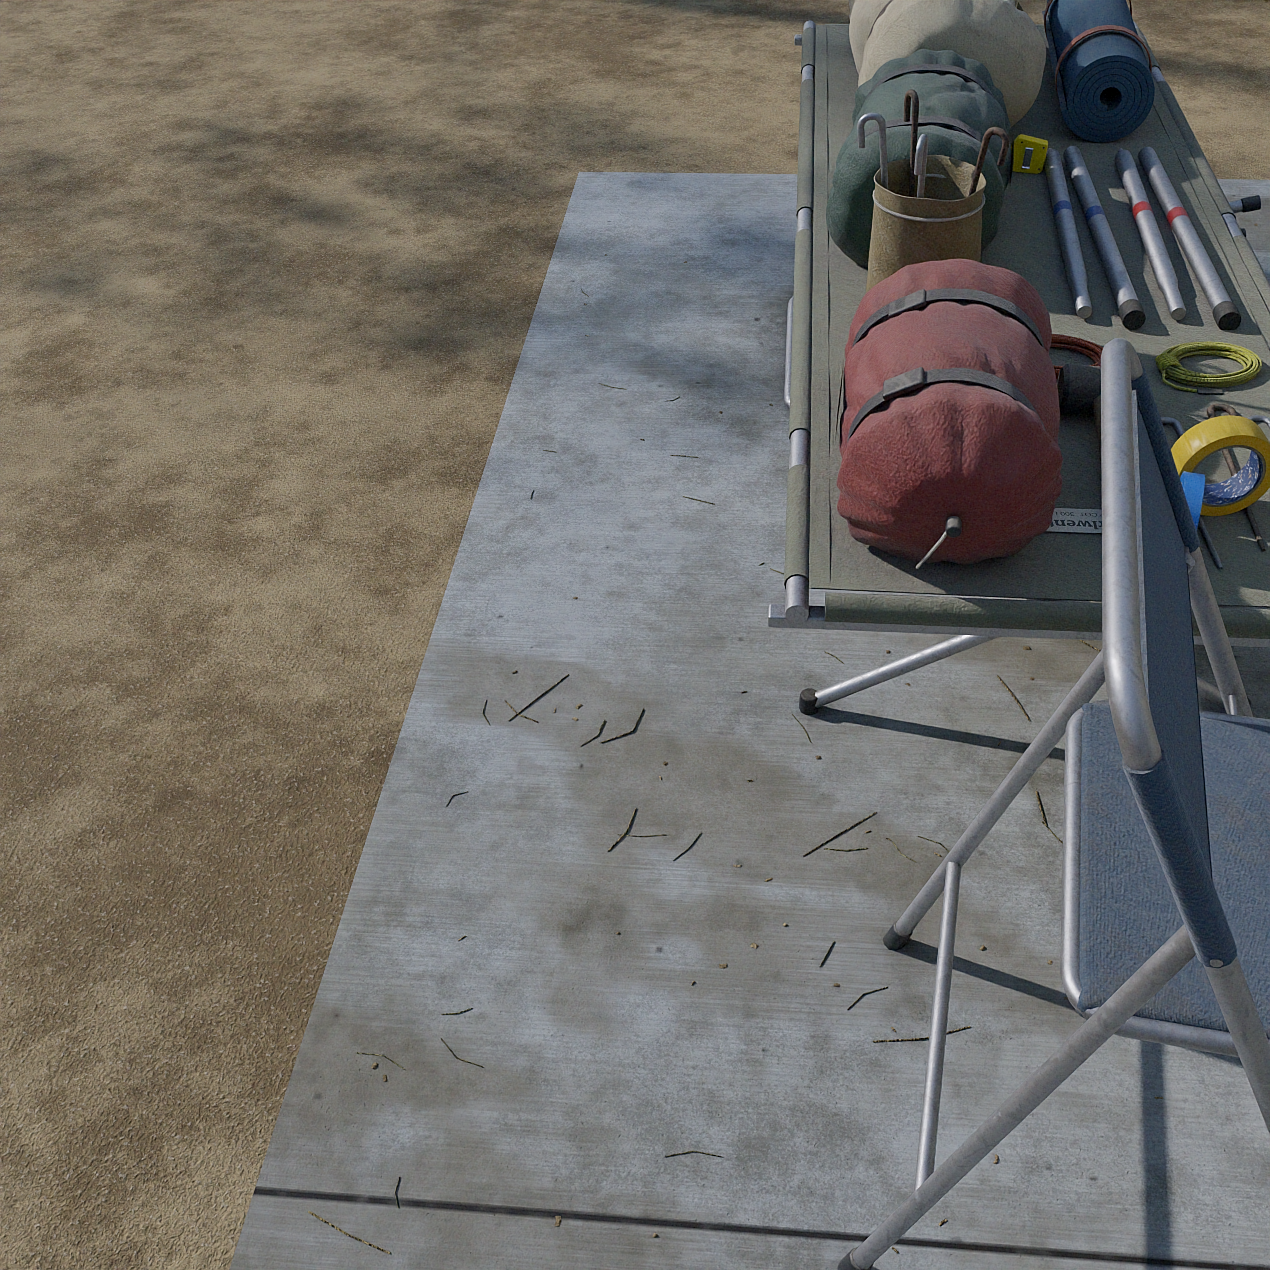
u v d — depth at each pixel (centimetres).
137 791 189.2
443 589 220.0
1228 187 322.8
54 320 290.3
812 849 178.2
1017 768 144.1
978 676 201.5
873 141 195.3
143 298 296.5
